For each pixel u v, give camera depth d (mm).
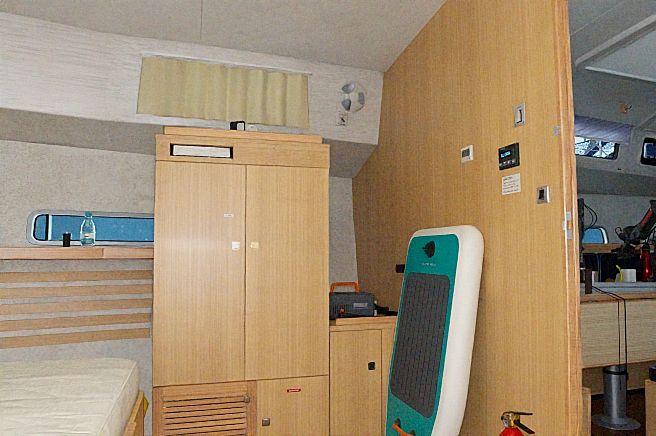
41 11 2027
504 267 1663
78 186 2483
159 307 1923
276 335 2047
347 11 2154
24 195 2335
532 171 1529
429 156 2214
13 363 1460
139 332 2461
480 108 1817
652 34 2271
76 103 2251
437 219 2133
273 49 2464
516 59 1609
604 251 3533
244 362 2020
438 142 2133
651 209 2453
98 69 2271
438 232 1930
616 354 2167
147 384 2383
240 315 2010
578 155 3379
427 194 2229
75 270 2392
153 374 1900
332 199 3219
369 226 2963
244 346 2025
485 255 1774
